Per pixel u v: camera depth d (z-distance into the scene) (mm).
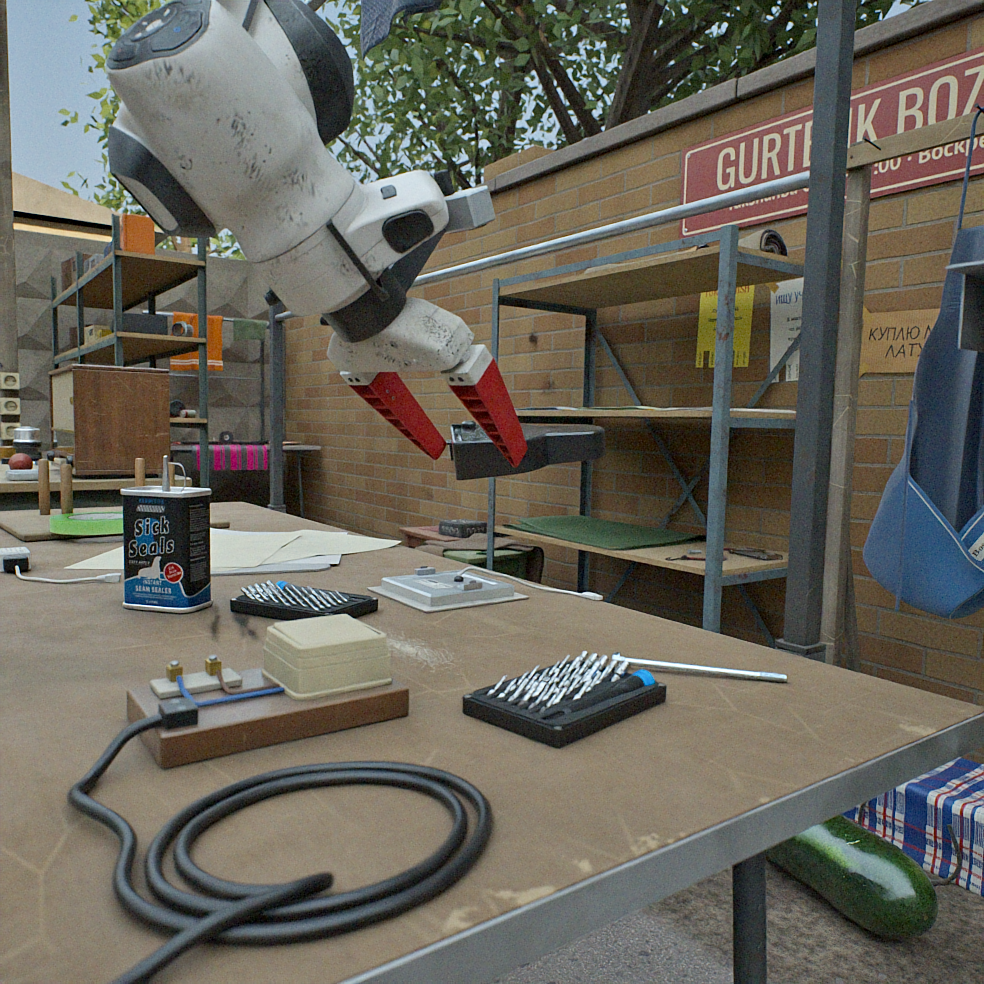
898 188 2092
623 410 2322
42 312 4772
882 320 2144
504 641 645
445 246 3892
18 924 274
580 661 544
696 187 2628
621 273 2290
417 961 264
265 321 5319
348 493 4876
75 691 507
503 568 3013
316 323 5174
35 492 1981
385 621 701
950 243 2000
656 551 2338
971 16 1942
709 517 2031
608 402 3012
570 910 303
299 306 530
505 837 339
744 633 2547
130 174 504
